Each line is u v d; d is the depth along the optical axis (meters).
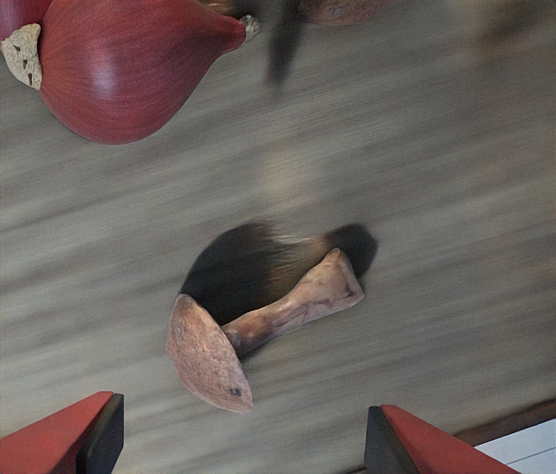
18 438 0.104
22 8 0.168
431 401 0.230
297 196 0.210
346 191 0.209
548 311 0.220
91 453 0.105
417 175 0.207
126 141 0.182
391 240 0.214
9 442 0.102
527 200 0.209
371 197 0.210
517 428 0.229
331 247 0.215
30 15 0.169
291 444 0.236
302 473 0.240
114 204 0.212
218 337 0.190
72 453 0.102
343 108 0.202
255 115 0.203
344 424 0.234
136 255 0.217
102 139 0.181
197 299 0.221
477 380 0.228
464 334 0.223
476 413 0.232
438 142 0.204
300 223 0.212
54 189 0.211
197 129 0.204
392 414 0.120
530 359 0.225
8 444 0.101
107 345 0.226
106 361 0.228
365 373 0.228
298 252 0.215
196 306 0.196
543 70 0.197
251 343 0.207
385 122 0.203
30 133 0.206
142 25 0.161
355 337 0.224
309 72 0.199
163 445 0.238
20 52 0.170
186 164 0.208
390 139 0.204
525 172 0.206
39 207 0.212
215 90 0.201
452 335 0.223
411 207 0.210
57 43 0.167
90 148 0.207
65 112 0.176
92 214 0.213
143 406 0.233
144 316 0.223
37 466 0.092
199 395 0.210
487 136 0.203
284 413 0.233
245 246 0.215
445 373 0.227
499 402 0.230
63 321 0.224
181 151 0.206
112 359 0.228
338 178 0.208
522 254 0.214
